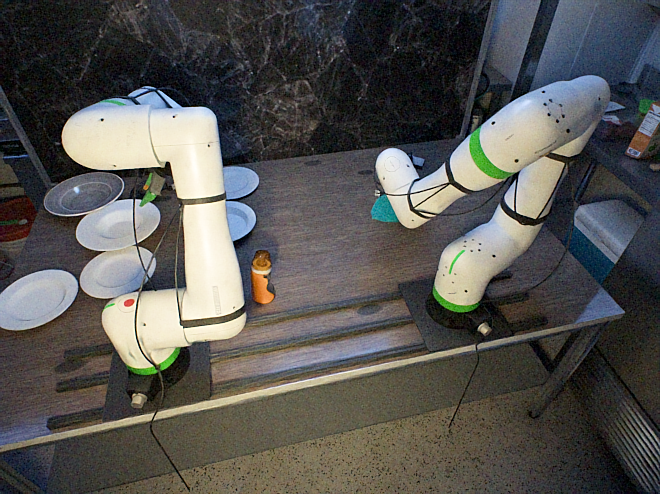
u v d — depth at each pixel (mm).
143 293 966
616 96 1914
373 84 1758
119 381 1075
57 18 1359
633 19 1907
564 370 1517
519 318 1261
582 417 1775
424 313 1239
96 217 1531
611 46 1976
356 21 1577
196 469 1617
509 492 1566
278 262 1423
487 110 2195
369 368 1145
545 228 1560
